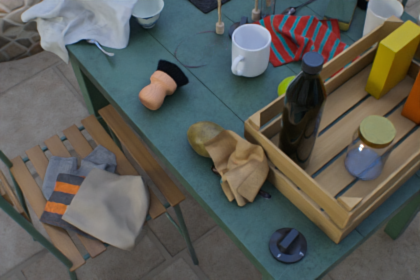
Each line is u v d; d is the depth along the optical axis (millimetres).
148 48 1262
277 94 1165
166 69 1125
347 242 958
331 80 1116
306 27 1250
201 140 1027
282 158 937
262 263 941
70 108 2132
